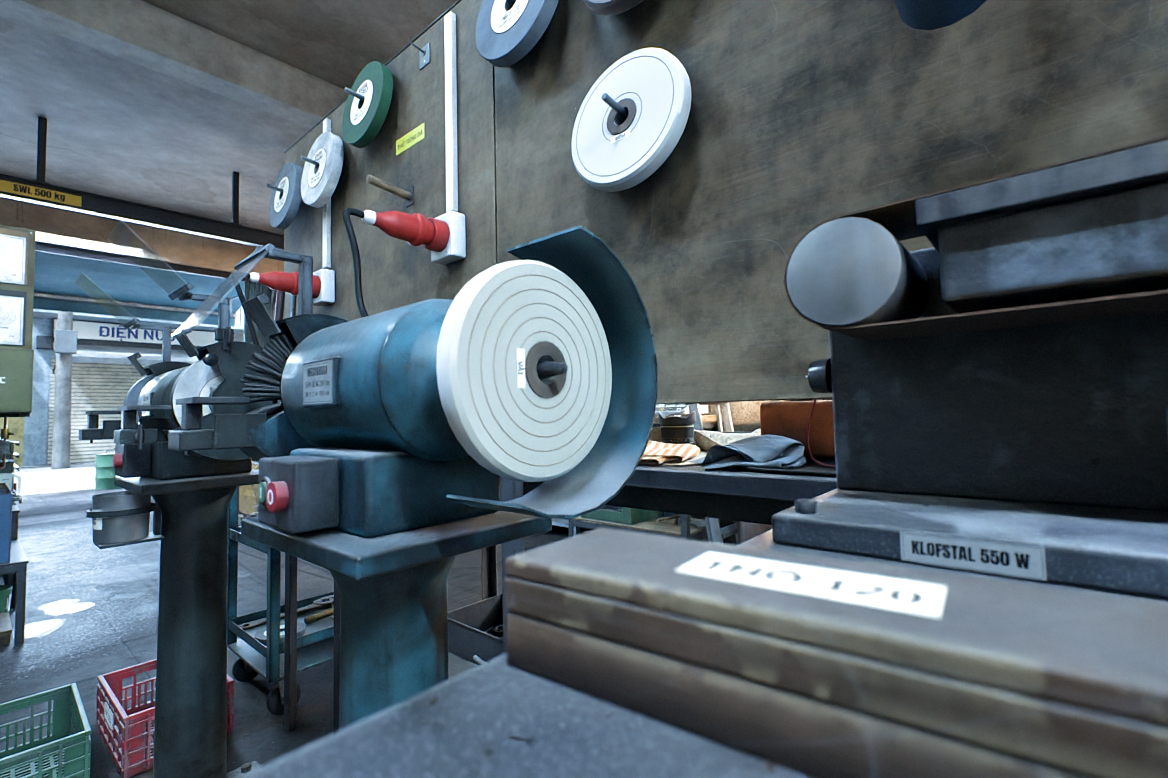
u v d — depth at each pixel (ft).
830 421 2.735
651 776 0.485
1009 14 1.686
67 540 14.264
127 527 3.560
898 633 0.445
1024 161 1.653
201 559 3.814
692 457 3.077
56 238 18.946
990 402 1.403
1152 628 0.442
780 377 2.133
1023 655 0.401
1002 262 1.121
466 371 1.366
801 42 2.113
